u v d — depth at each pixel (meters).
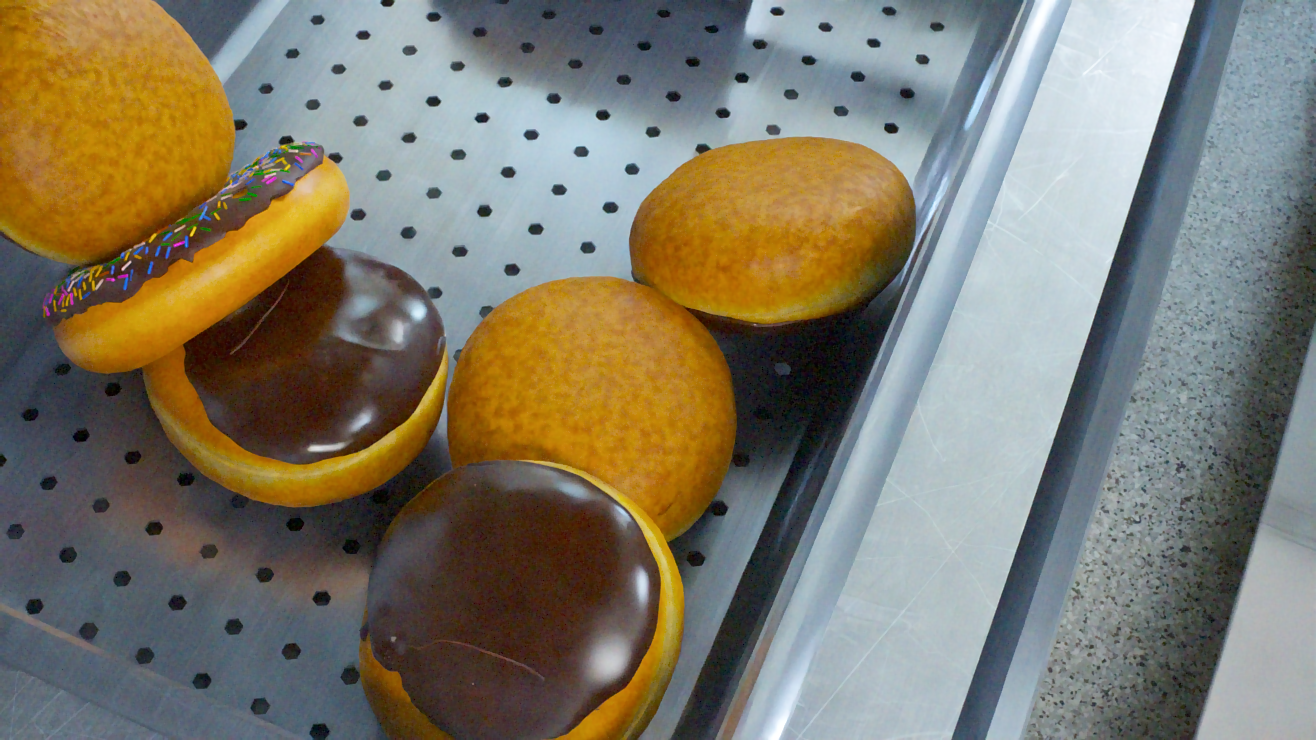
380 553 0.530
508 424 0.560
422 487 0.602
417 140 0.687
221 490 0.596
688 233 0.593
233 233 0.547
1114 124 0.578
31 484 0.593
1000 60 0.613
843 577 0.476
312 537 0.589
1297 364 1.674
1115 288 0.549
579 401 0.563
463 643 0.507
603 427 0.558
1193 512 1.575
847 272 0.590
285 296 0.581
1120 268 0.554
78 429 0.607
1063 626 1.504
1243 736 1.203
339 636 0.569
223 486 0.578
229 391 0.559
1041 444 0.507
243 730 0.441
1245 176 1.804
